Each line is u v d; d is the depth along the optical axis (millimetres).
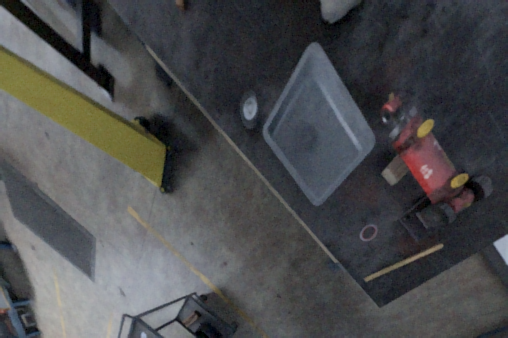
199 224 1475
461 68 311
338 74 356
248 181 1203
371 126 377
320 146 415
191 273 1772
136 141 1024
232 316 1902
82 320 3069
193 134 1162
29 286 3029
